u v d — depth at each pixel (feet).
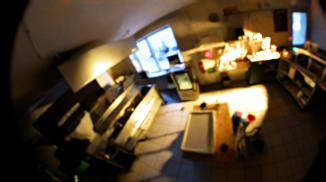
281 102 3.923
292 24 2.957
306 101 2.032
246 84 7.471
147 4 3.607
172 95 11.125
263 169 1.801
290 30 3.358
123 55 5.739
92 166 3.242
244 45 6.403
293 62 3.063
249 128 4.194
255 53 6.305
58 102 4.522
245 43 6.266
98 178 3.333
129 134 5.195
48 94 3.585
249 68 6.496
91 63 3.594
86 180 2.830
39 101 2.542
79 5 1.157
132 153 5.622
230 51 7.010
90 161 3.360
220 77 9.156
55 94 4.367
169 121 7.725
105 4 1.926
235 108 6.050
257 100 5.462
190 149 2.594
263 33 5.017
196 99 8.713
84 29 2.390
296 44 3.568
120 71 13.840
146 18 5.882
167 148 5.434
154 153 5.301
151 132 7.218
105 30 3.965
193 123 3.582
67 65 2.384
